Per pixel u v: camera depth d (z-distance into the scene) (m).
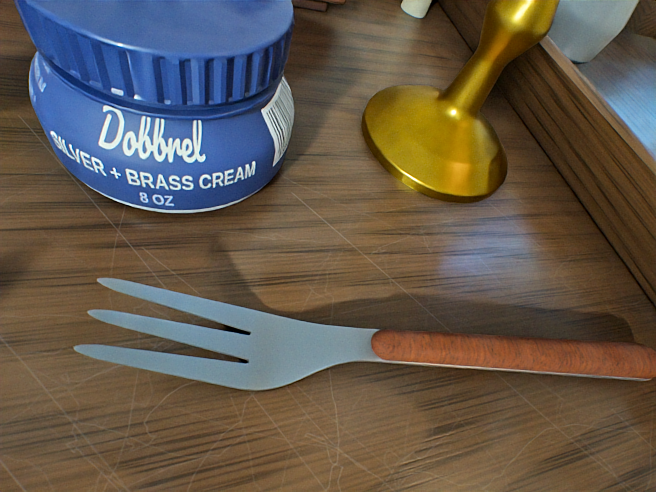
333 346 0.110
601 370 0.130
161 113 0.099
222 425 0.100
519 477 0.115
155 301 0.095
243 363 0.106
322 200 0.153
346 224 0.150
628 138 0.175
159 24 0.089
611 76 0.302
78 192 0.125
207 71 0.092
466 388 0.126
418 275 0.146
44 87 0.105
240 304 0.120
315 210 0.149
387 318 0.132
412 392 0.120
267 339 0.114
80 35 0.082
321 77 0.200
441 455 0.112
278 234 0.138
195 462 0.094
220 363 0.101
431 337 0.114
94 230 0.119
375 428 0.111
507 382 0.131
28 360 0.096
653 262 0.171
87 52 0.086
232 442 0.099
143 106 0.098
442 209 0.170
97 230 0.120
